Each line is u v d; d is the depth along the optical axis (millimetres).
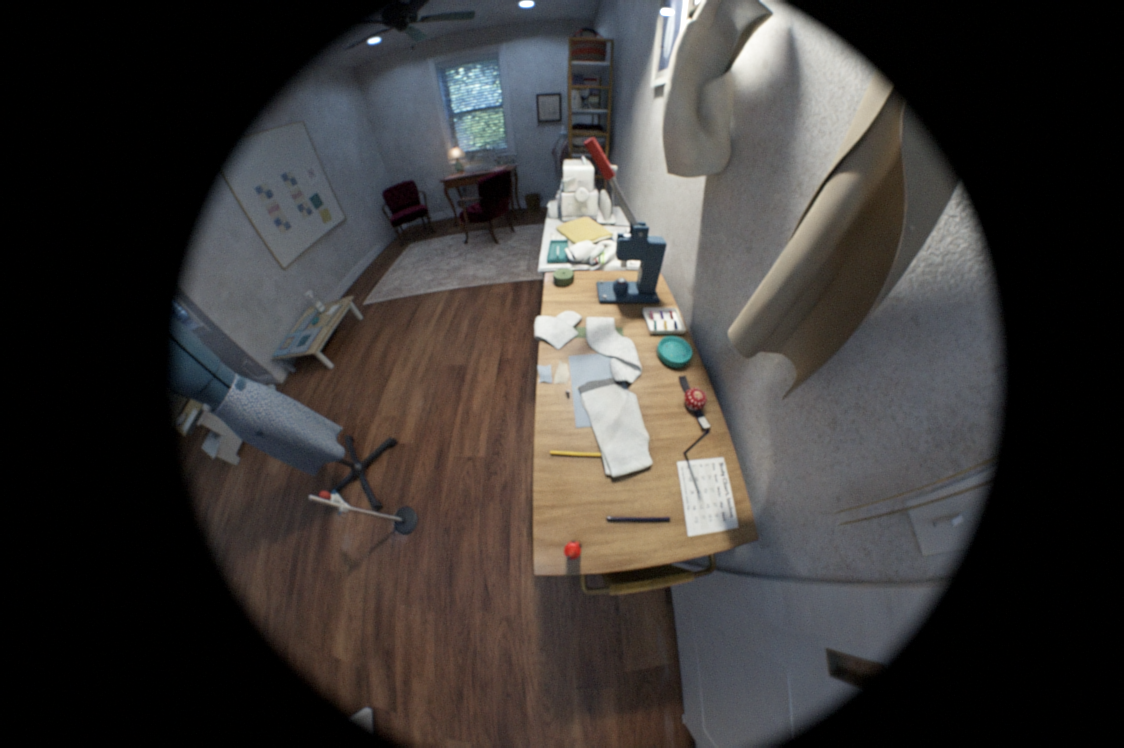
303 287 1736
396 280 2399
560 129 2703
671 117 372
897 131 74
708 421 534
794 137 241
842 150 129
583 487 451
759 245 398
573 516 418
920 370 146
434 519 1077
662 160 765
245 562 635
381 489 1133
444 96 2074
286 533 847
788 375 365
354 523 991
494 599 878
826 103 164
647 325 704
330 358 1708
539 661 717
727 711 332
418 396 1516
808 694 169
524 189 3406
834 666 162
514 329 1893
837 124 165
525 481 1235
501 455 1314
